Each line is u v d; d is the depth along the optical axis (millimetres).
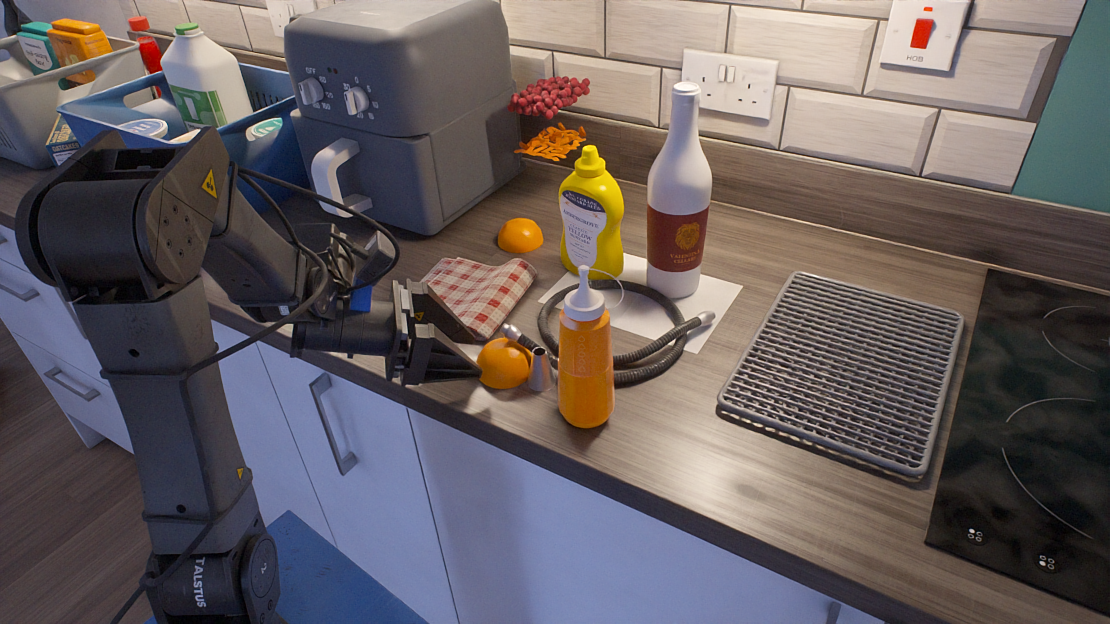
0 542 1795
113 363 448
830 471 725
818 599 700
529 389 840
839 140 1030
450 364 802
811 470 727
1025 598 608
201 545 496
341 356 902
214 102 1258
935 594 614
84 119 1137
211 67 1231
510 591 1069
